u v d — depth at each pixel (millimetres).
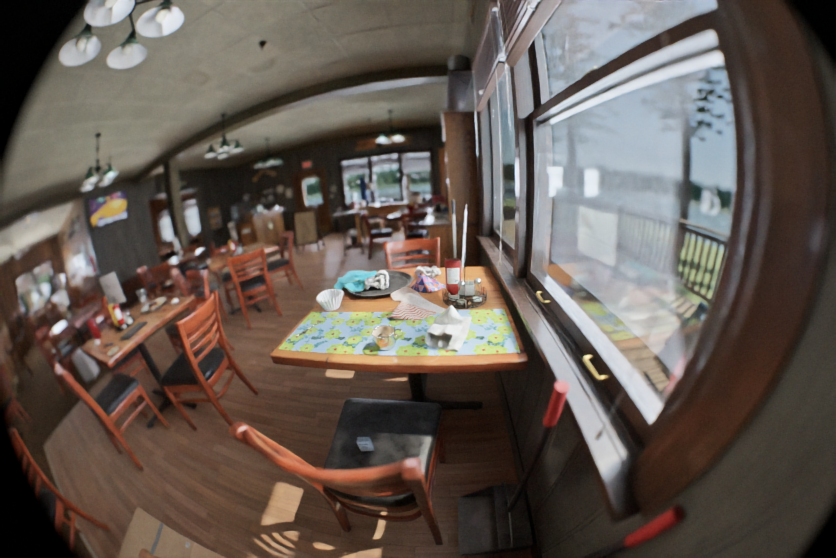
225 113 2607
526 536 627
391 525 787
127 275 3078
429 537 736
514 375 1202
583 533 364
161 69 824
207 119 2502
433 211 3275
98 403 490
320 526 735
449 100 2538
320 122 4777
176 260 2969
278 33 1297
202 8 497
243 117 2843
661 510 186
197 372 942
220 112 2500
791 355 72
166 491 566
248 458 1000
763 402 95
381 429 823
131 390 751
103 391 588
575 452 515
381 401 961
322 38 1633
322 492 607
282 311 2761
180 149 2895
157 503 460
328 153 6825
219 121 2802
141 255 3516
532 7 374
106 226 2306
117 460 499
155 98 1171
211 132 2867
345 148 6784
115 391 644
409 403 951
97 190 1834
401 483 433
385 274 1366
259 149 5735
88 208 1673
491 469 1053
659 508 192
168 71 926
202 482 745
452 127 1953
